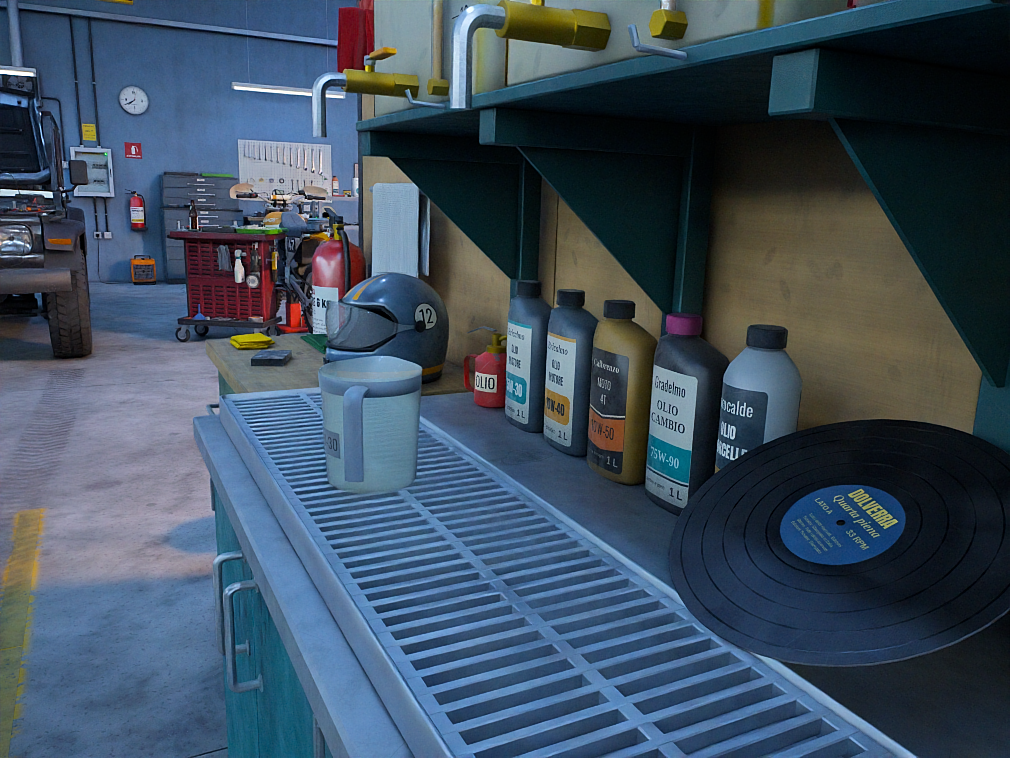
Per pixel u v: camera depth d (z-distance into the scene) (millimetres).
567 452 1193
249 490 1016
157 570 2740
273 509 931
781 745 522
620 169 1033
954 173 625
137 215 10664
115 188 10639
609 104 864
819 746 506
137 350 6390
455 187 1432
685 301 1106
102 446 4018
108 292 9778
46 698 2040
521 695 555
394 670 564
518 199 1492
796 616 616
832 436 784
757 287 1048
